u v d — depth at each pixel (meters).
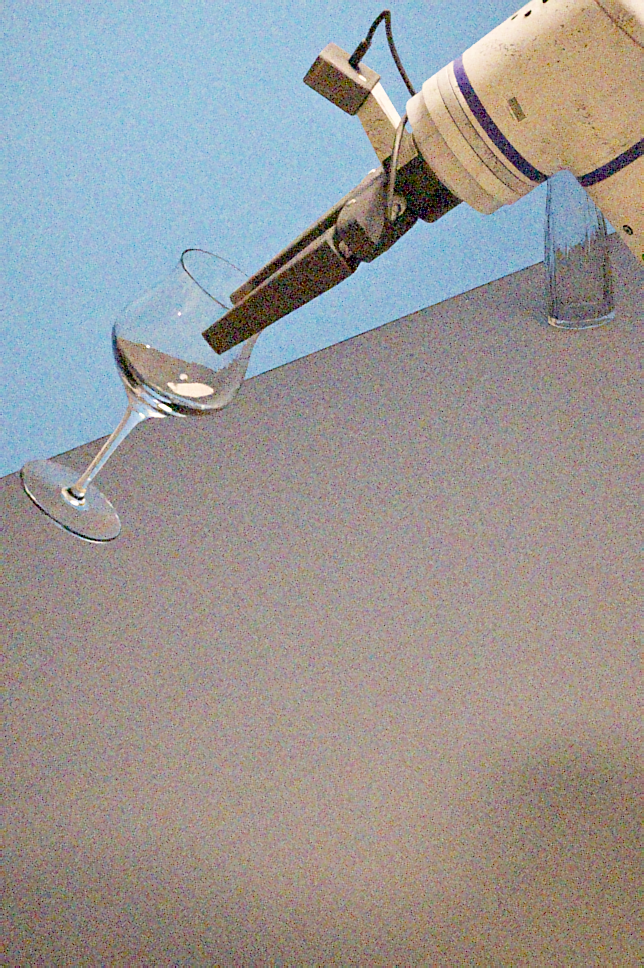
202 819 1.760
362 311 2.734
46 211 2.401
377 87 1.533
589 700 1.866
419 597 2.073
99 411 2.509
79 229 2.435
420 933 1.590
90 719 1.927
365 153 2.678
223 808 1.772
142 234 2.491
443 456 2.368
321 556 2.176
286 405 2.550
